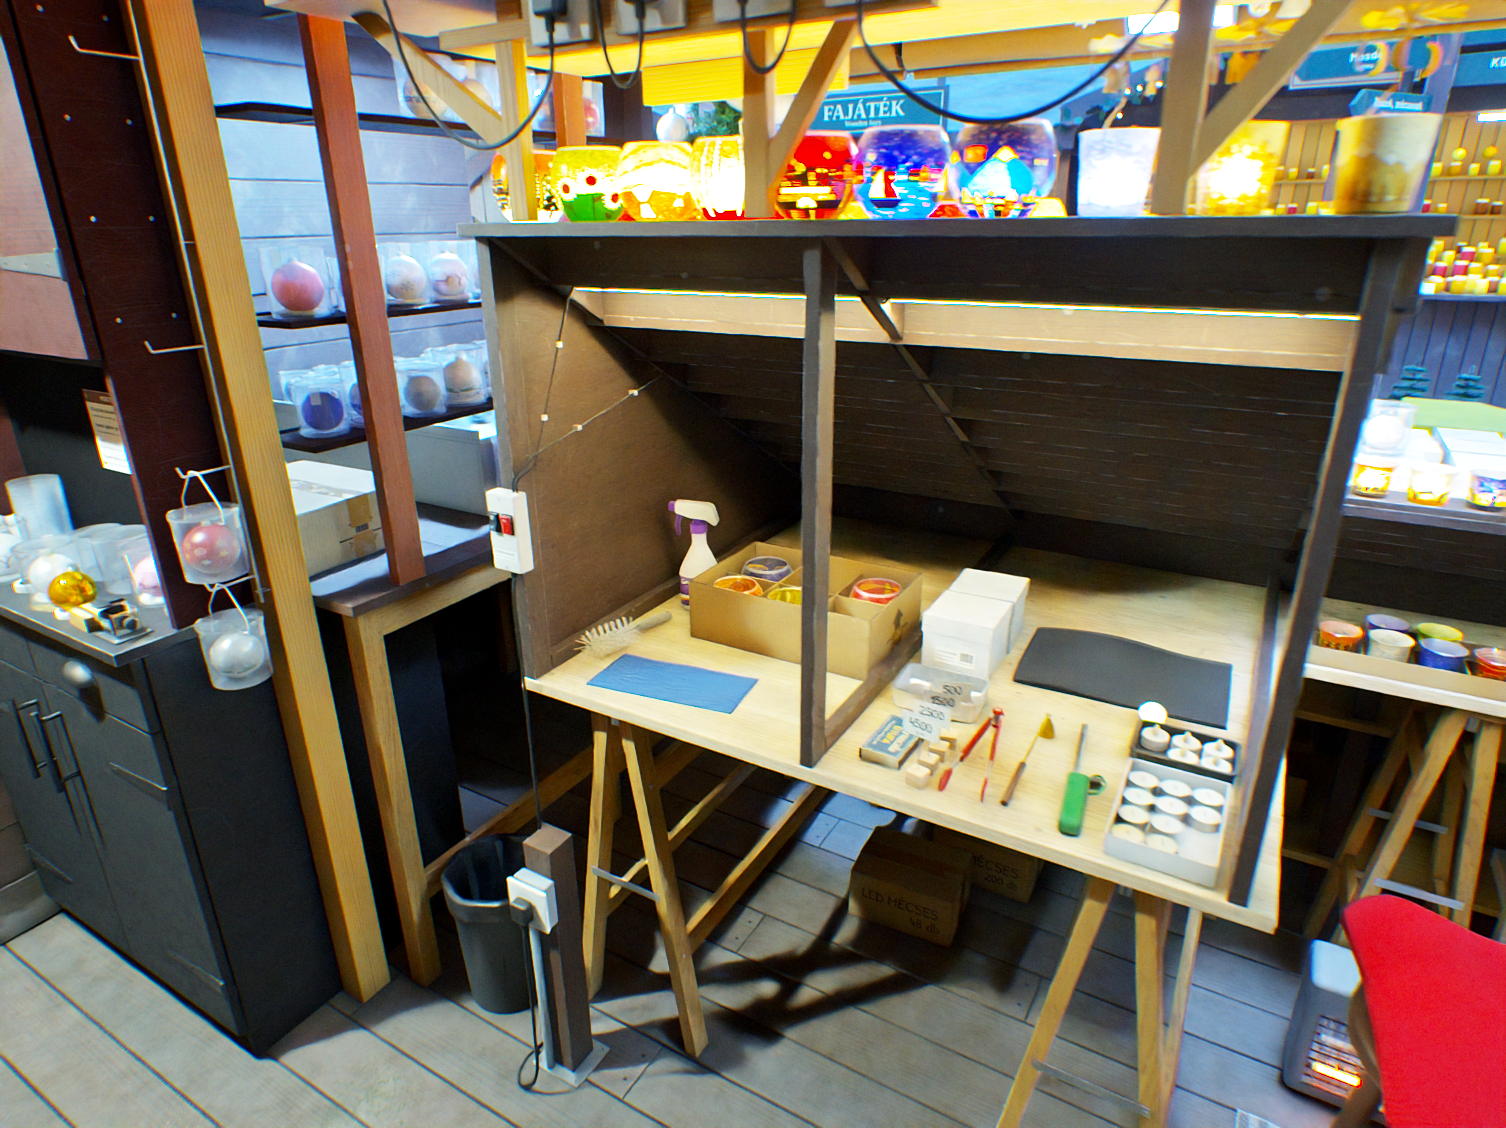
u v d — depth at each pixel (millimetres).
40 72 1181
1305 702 1985
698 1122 1608
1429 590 1730
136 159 1295
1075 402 1383
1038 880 2182
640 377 1678
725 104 2099
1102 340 1114
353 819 1754
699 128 2089
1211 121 785
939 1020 1806
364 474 1889
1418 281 844
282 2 1174
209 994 1710
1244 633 1677
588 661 1603
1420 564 1623
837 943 2003
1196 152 797
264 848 1674
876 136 967
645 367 1686
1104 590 1876
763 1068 1708
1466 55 3363
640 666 1578
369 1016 1830
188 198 1300
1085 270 989
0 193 1270
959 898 2001
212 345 1383
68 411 1697
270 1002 1744
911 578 1687
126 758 1546
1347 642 1531
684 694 1483
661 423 1762
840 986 1889
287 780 1691
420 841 2012
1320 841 2038
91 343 1289
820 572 1185
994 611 1532
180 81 1264
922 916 1987
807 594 1190
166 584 1437
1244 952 1961
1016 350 1171
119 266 1301
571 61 1287
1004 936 2013
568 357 1500
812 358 1077
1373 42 6154
